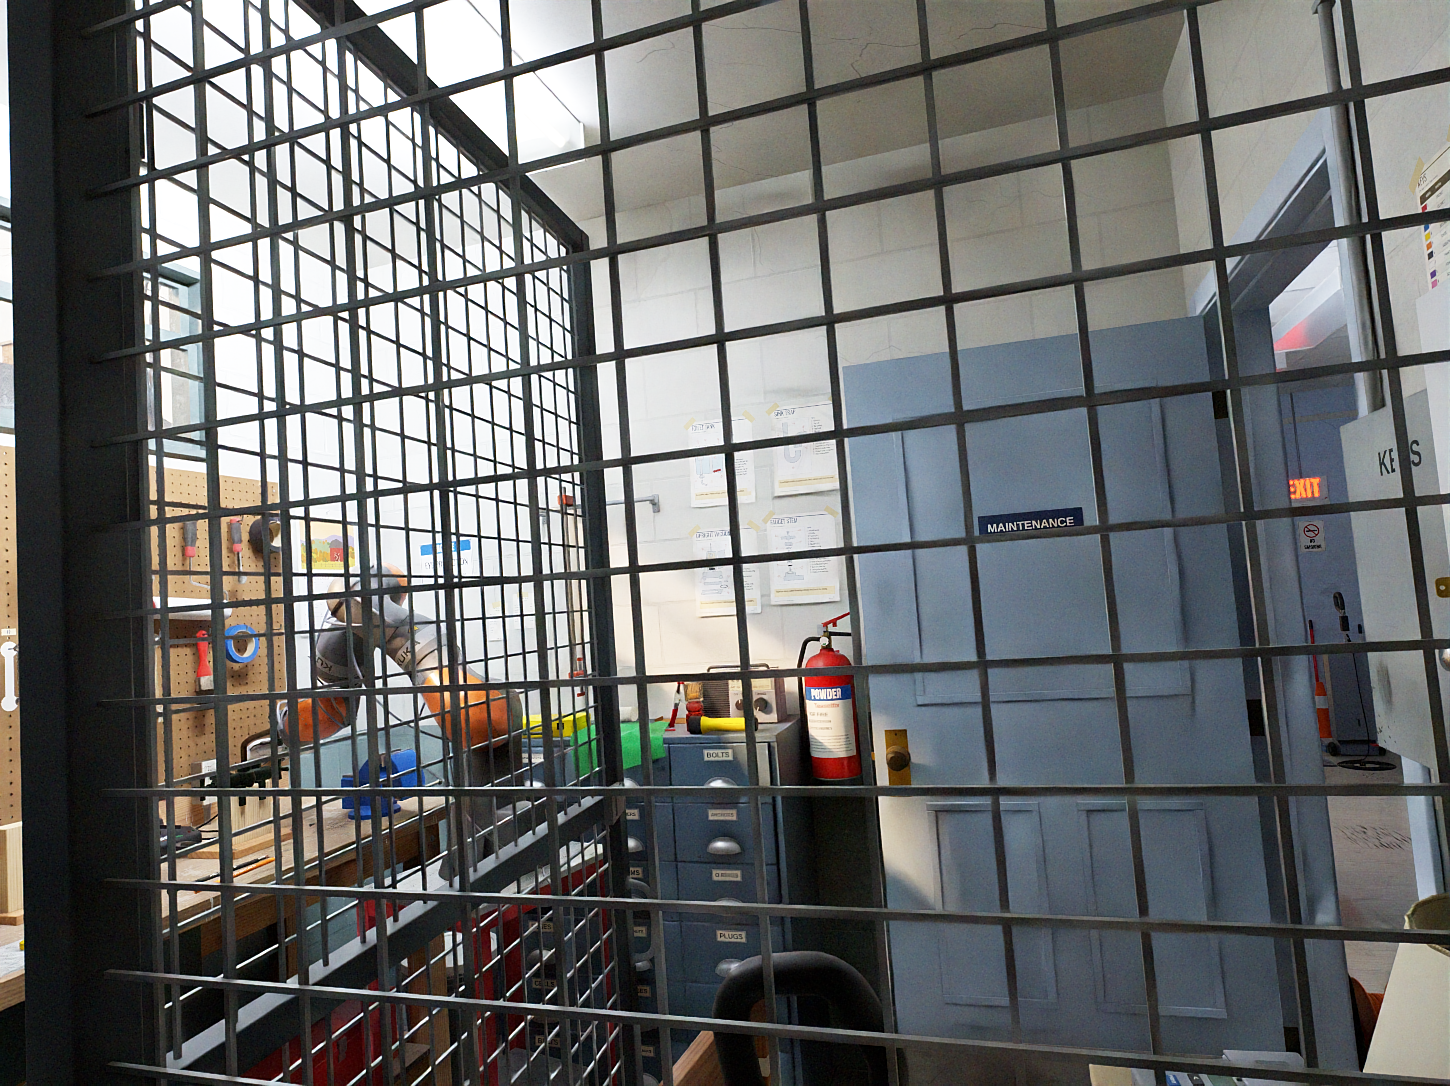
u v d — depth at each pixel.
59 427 0.491
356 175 2.577
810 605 2.684
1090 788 0.333
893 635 2.366
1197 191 2.171
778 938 2.288
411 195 0.442
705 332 2.829
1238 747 2.125
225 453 2.651
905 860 2.331
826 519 2.679
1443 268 1.075
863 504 2.404
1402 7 1.115
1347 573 6.855
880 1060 0.599
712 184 0.396
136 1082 0.497
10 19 0.517
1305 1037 0.311
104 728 0.498
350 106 2.234
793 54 2.152
